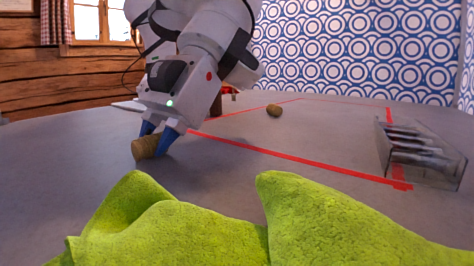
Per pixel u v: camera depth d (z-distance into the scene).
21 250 0.086
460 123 0.380
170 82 0.217
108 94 1.519
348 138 0.292
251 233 0.095
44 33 1.006
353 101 0.751
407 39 0.741
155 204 0.103
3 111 0.959
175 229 0.086
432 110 0.570
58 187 0.159
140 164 0.215
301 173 0.191
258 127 0.366
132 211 0.110
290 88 1.205
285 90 1.230
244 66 0.259
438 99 0.706
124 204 0.109
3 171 0.179
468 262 0.056
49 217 0.119
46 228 0.108
